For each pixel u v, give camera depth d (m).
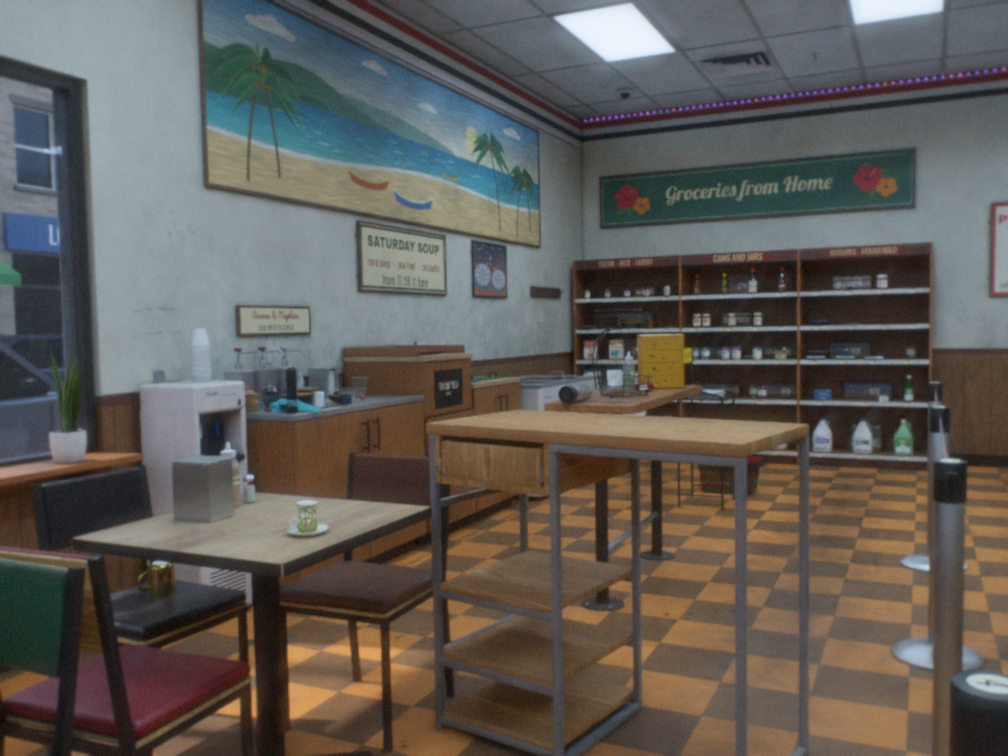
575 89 7.906
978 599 4.067
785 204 8.260
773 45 6.748
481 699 2.917
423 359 5.140
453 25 6.174
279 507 2.697
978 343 7.665
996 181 7.532
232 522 2.497
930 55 7.078
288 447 4.097
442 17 6.011
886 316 7.953
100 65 3.785
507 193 7.464
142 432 3.937
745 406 8.533
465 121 6.770
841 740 2.726
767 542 5.189
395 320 5.921
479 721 2.756
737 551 2.208
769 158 8.307
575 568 2.961
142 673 2.143
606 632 2.976
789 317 8.309
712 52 6.892
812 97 8.113
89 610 1.797
